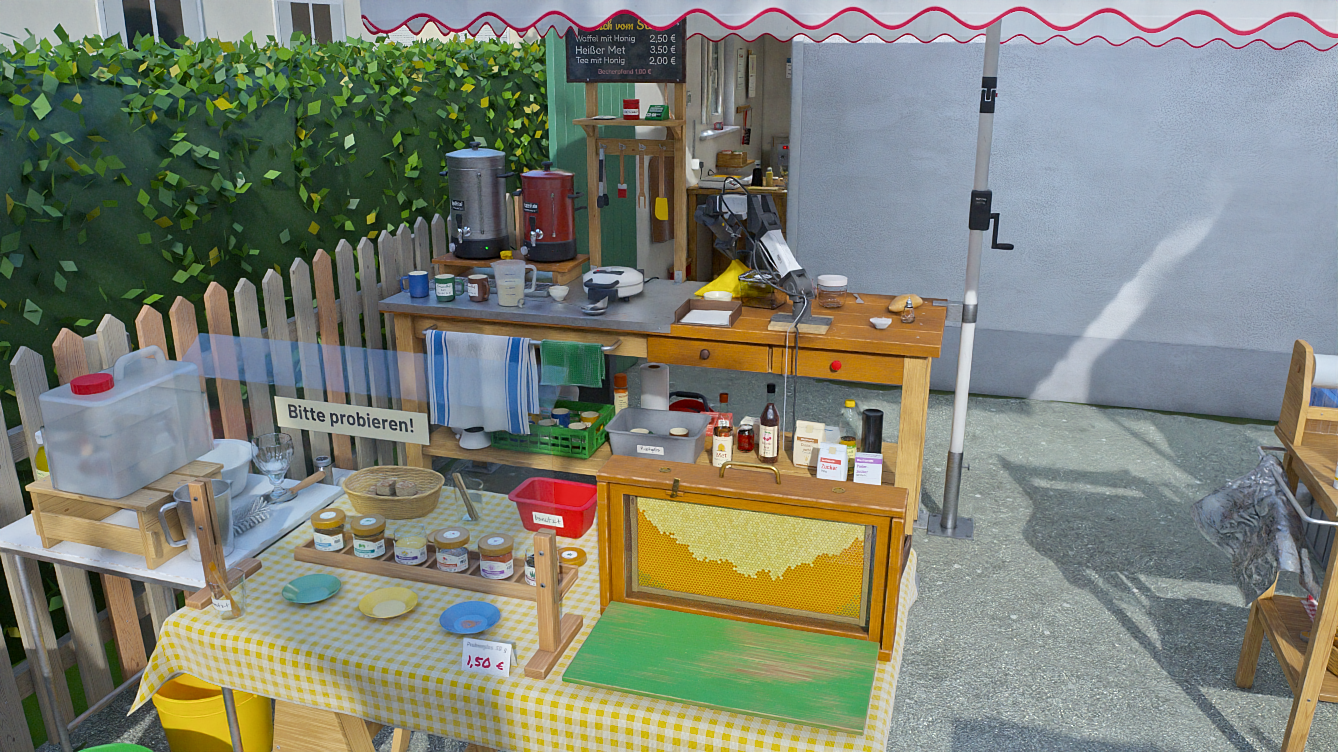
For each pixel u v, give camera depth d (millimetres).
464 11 2328
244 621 1803
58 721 2383
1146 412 5072
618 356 5612
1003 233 5071
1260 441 4684
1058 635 3124
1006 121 4903
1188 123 4666
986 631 3152
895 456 3751
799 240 5389
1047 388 5234
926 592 3385
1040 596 3353
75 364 2496
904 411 3223
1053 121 4840
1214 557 3598
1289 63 4463
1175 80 4626
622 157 3803
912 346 3121
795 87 5136
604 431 3848
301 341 3393
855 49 5006
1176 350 4986
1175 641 3081
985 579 3466
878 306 3573
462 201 3859
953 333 5291
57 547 2157
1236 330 4882
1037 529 3828
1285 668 2495
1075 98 4779
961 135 4985
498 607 1866
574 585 1944
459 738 1673
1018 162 4945
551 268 3813
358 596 1900
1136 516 3928
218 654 1777
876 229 5252
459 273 4082
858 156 5164
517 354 3462
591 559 2044
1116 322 5040
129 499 2049
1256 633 2782
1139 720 2712
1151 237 4869
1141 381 5082
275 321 3245
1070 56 4729
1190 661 2976
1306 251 4680
